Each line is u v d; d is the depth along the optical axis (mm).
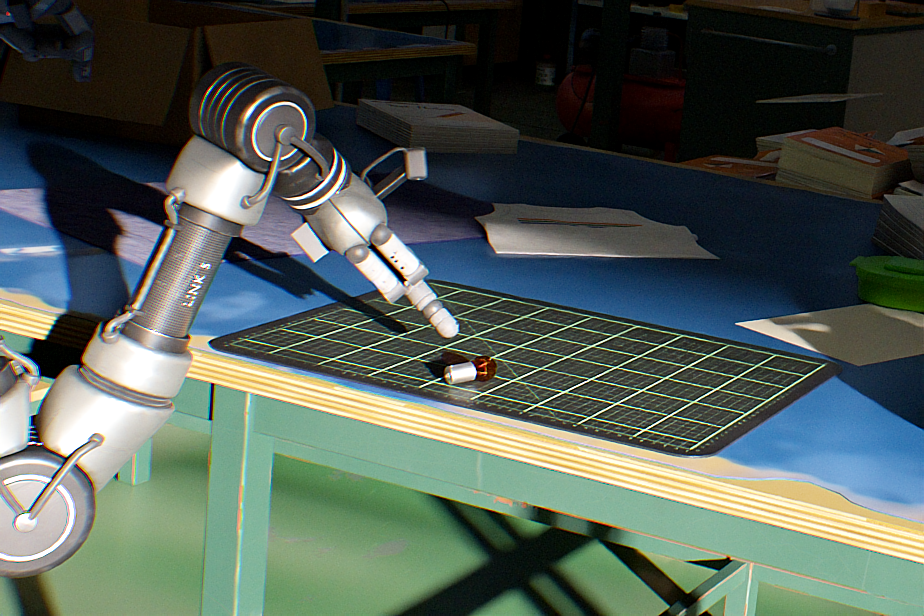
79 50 1778
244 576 1582
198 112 1380
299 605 2815
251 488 1569
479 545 3146
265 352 1534
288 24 2619
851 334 1853
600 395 1527
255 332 1591
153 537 3010
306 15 4698
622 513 1432
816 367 1701
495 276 1920
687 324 1814
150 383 1366
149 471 3260
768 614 2999
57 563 1352
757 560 1393
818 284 2072
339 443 1525
